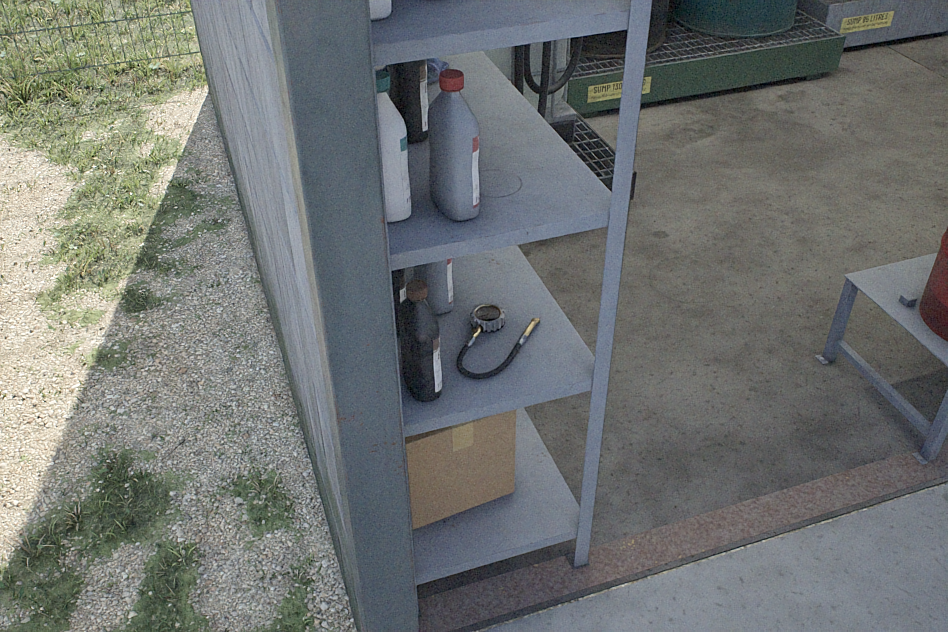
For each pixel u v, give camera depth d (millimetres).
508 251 2084
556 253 3128
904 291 2443
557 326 1867
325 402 1454
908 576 2081
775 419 2484
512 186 1571
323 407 1519
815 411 2507
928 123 3869
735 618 2000
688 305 2890
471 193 1452
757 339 2753
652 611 2017
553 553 2142
